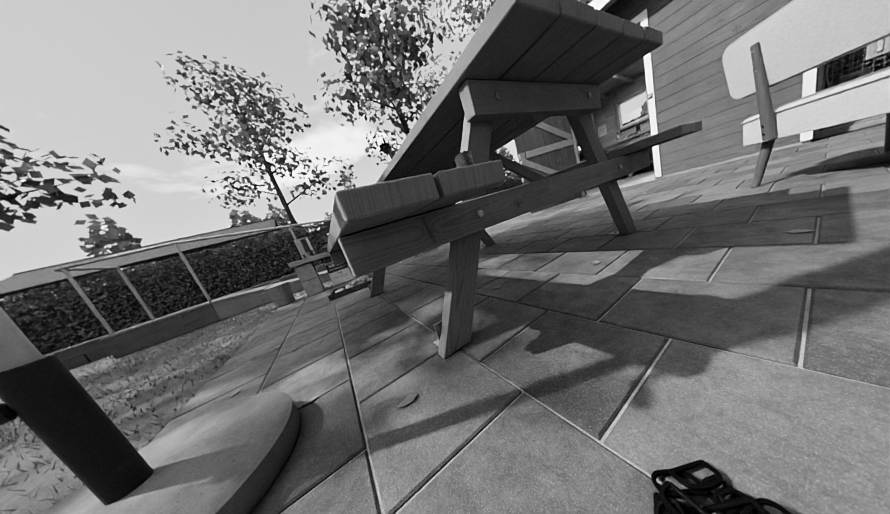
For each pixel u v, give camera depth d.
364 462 0.412
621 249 1.039
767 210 0.946
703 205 1.302
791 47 0.985
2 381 0.331
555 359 0.510
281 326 1.684
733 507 0.221
